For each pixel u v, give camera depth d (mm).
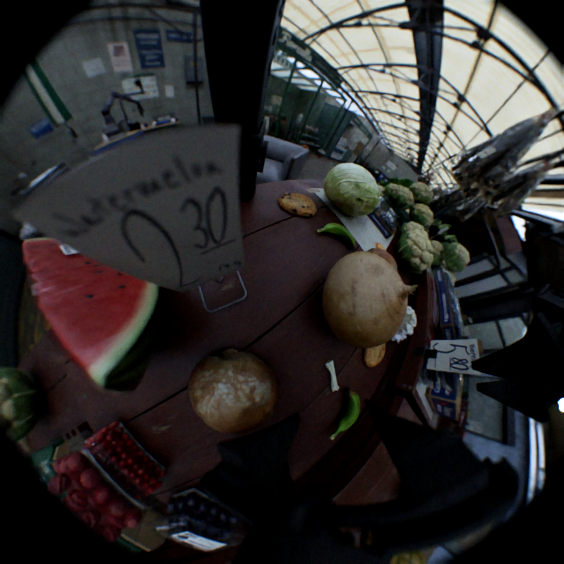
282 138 3368
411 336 185
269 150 982
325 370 132
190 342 94
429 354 115
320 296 178
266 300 150
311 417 91
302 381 117
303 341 143
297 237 208
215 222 50
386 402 102
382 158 6014
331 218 271
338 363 142
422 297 242
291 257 188
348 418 85
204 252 65
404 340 199
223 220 52
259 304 145
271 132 2922
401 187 421
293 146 958
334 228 224
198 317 110
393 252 347
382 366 159
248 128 71
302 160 952
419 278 312
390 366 170
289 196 237
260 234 186
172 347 80
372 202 217
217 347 105
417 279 319
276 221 208
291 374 118
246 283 149
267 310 145
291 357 129
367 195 204
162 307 93
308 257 199
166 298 99
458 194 454
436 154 1478
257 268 163
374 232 338
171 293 105
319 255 209
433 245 405
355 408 93
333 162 3816
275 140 915
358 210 239
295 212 225
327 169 2897
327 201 302
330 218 269
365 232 310
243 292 144
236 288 142
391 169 6066
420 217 392
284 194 234
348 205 233
